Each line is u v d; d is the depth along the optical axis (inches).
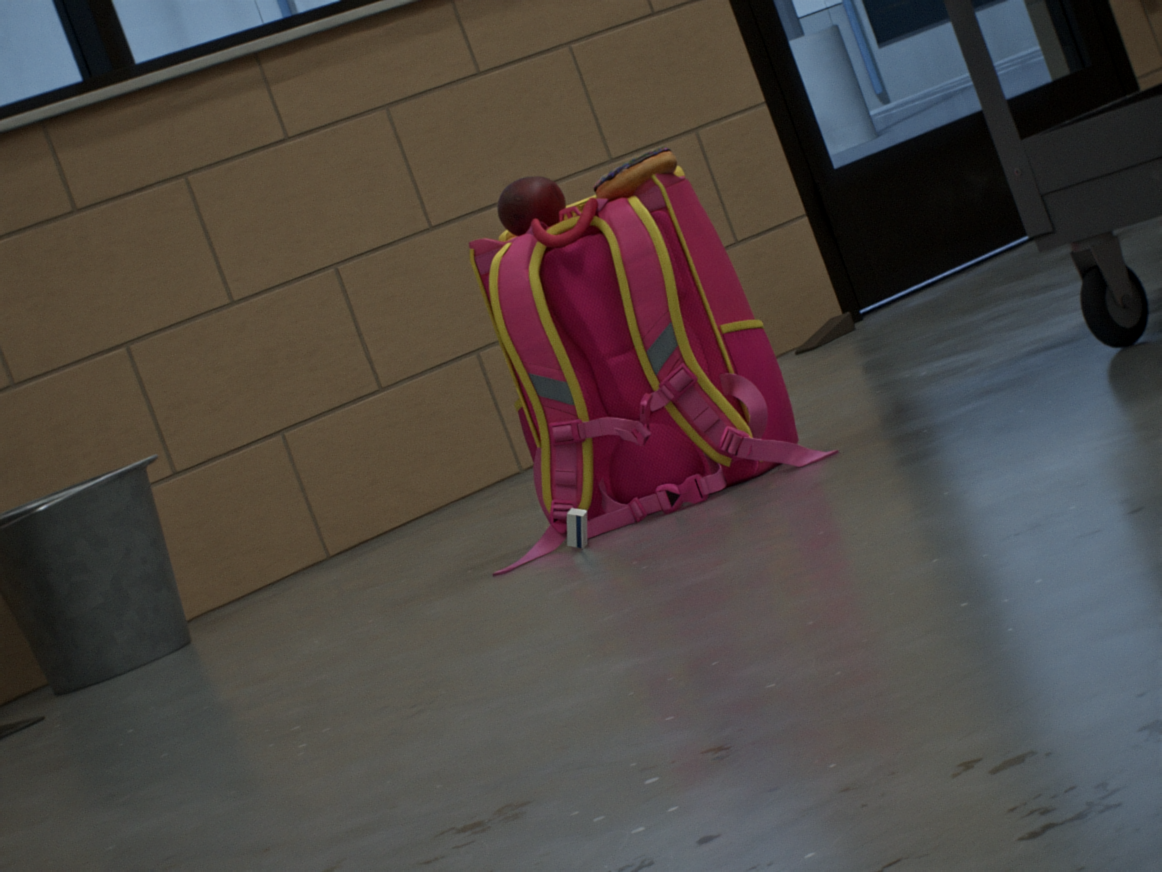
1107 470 116.86
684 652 111.91
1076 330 169.59
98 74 202.99
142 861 111.17
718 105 227.87
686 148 225.41
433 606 154.81
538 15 219.39
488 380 211.74
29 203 193.37
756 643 108.03
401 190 210.05
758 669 102.82
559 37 220.18
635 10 224.69
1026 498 117.51
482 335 212.05
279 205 204.14
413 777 107.24
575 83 220.35
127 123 198.41
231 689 152.18
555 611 135.90
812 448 161.04
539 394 157.41
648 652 115.00
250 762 125.35
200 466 197.48
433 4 214.15
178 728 144.87
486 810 96.26
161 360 197.07
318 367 203.88
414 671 133.82
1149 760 71.83
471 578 160.74
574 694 111.85
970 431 143.63
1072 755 75.06
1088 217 150.47
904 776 79.54
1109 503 109.30
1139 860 64.07
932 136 240.23
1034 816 70.73
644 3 225.30
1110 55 253.78
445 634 142.24
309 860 99.12
